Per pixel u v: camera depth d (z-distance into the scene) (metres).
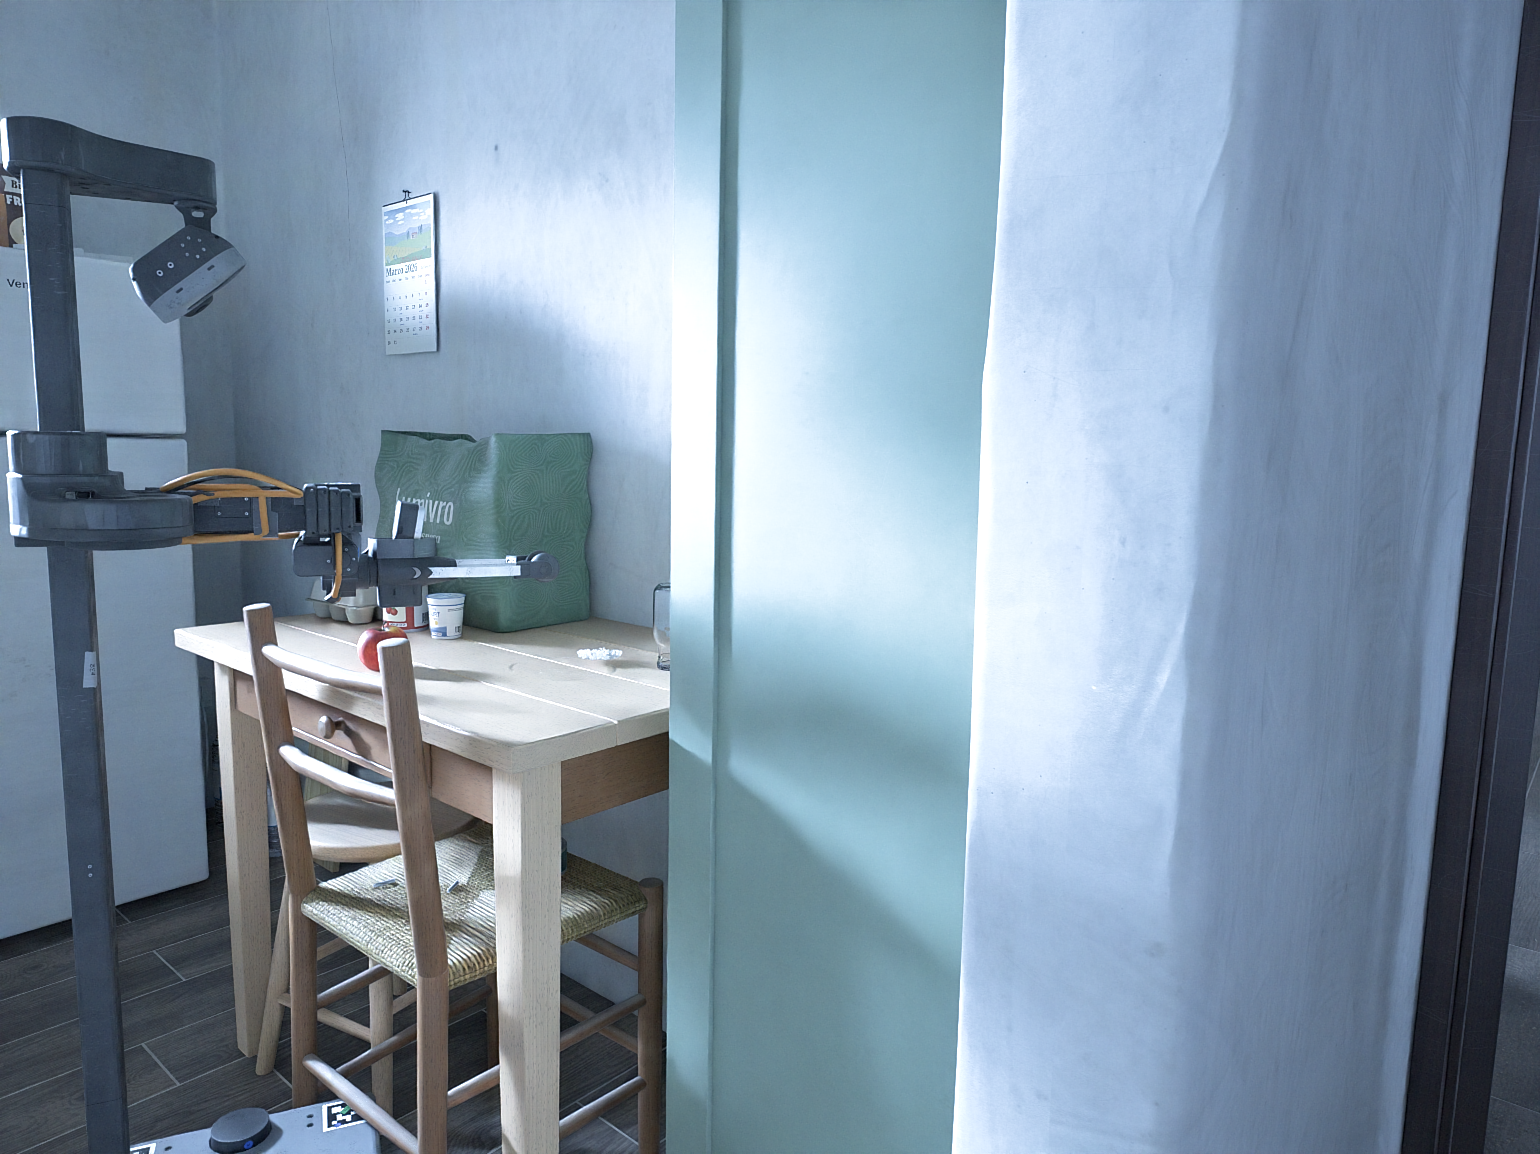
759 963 1.132
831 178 0.982
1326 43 0.605
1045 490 0.616
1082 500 0.600
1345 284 0.703
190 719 2.328
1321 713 0.781
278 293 2.673
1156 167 0.560
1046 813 0.633
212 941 2.185
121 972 2.053
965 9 0.875
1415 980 1.329
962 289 0.899
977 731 0.665
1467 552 1.282
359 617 1.768
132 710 2.235
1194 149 0.547
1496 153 1.137
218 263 1.189
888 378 0.957
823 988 1.073
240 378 2.859
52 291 1.081
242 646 1.576
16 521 1.007
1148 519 0.577
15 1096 1.665
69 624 1.124
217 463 2.891
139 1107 1.643
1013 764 0.647
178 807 2.326
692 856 1.179
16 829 2.093
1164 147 0.557
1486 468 1.262
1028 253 0.614
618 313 1.808
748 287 1.062
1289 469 0.646
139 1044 1.814
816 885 1.068
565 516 1.821
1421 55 0.827
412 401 2.283
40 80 2.496
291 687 1.423
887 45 0.929
